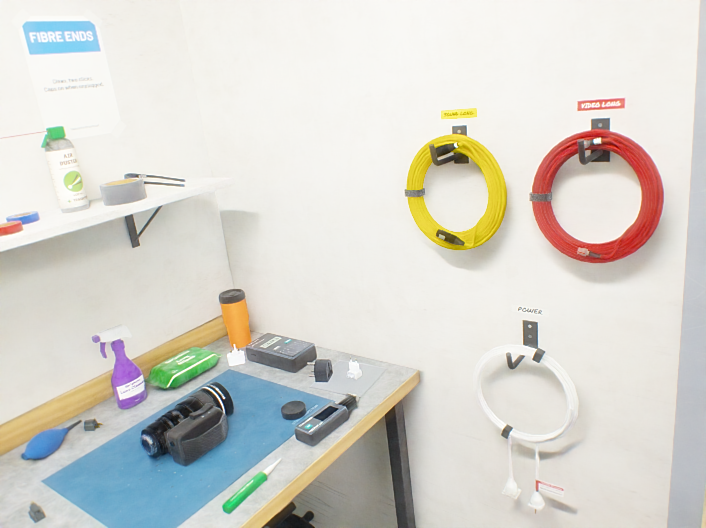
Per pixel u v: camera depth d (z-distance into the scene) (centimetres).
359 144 145.5
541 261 126.4
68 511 115.7
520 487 149.6
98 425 146.1
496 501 156.0
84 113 148.4
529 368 136.7
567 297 125.4
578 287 123.2
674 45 98.9
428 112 131.2
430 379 156.2
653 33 100.2
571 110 112.6
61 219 128.8
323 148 152.9
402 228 145.9
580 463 136.6
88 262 153.3
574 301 124.7
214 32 163.1
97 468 128.3
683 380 65.9
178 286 177.2
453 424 156.4
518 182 123.8
